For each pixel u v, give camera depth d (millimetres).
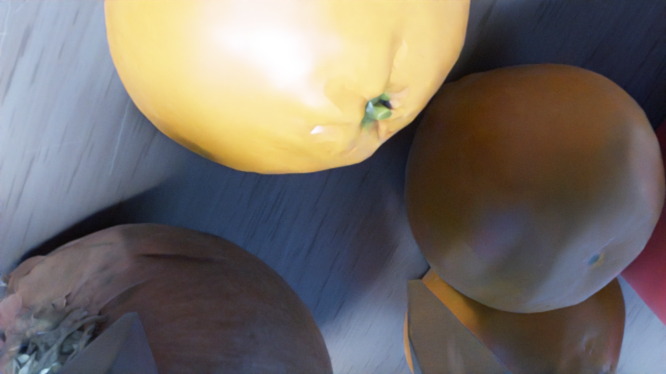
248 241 297
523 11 285
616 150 261
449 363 131
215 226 286
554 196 257
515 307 282
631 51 321
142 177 260
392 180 309
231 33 186
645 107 346
